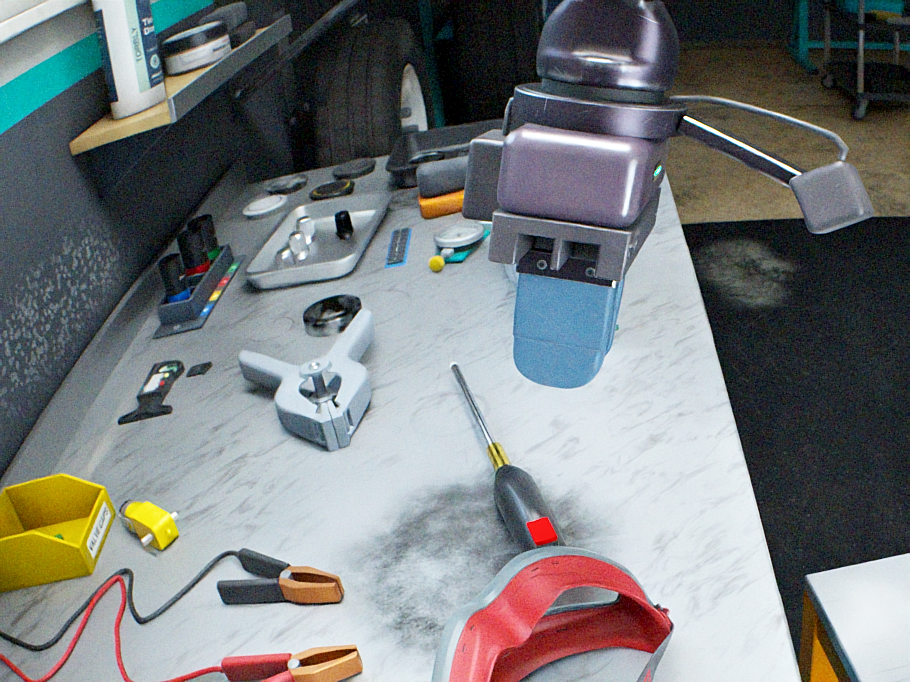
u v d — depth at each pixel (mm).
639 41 326
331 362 776
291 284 971
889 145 3747
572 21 322
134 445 775
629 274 927
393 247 1010
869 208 355
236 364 859
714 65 4844
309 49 1586
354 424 751
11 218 671
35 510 682
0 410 683
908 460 2147
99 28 704
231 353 877
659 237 990
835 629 780
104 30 704
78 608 627
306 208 1093
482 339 849
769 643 577
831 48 5192
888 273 2820
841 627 781
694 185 3401
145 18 724
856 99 4290
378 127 1378
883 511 2025
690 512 664
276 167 1448
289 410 735
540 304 394
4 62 601
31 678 578
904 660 753
